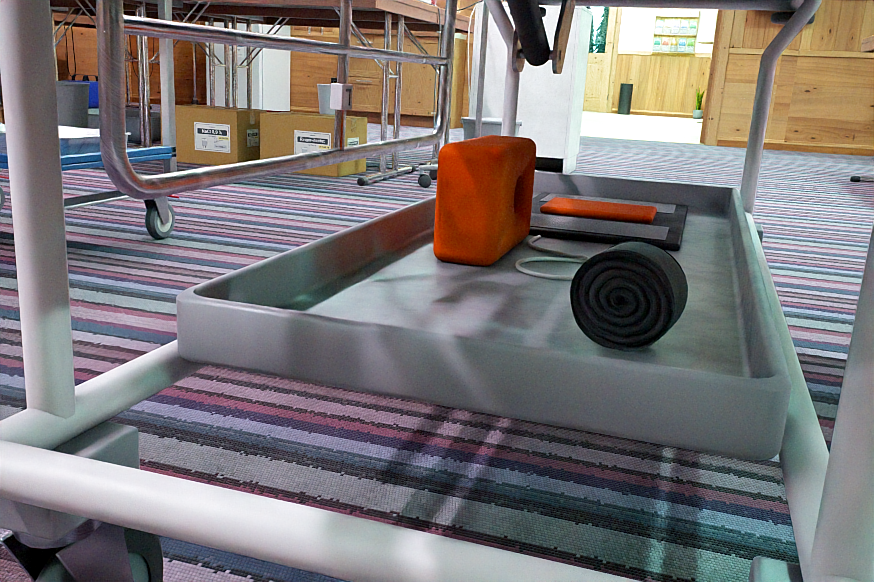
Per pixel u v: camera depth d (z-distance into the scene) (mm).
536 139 4114
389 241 984
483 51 3336
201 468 935
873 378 362
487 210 909
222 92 7526
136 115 5131
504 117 1630
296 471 939
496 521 857
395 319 716
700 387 488
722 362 652
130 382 581
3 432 484
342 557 395
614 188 1506
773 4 1734
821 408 1221
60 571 551
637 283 654
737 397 483
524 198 1039
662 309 646
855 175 4895
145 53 3730
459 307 765
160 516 424
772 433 486
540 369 517
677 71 13108
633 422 506
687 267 992
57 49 7507
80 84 3864
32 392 512
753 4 1746
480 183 904
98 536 553
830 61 6514
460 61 7234
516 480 947
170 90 2019
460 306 768
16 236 490
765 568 435
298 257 760
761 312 637
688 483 964
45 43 469
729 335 725
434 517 858
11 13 456
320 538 400
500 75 4098
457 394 538
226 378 1205
